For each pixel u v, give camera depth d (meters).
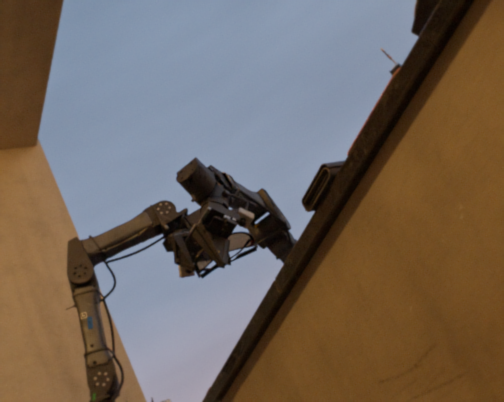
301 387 1.316
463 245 0.961
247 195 1.760
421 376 1.058
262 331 1.385
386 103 1.015
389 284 1.088
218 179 1.671
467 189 0.943
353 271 1.153
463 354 0.986
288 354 1.337
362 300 1.145
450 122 0.951
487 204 0.919
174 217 1.850
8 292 2.633
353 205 1.132
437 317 1.016
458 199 0.957
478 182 0.927
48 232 2.853
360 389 1.178
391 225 1.068
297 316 1.297
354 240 1.141
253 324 1.386
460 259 0.968
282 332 1.344
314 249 1.219
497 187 0.903
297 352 1.312
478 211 0.933
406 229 1.044
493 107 0.893
